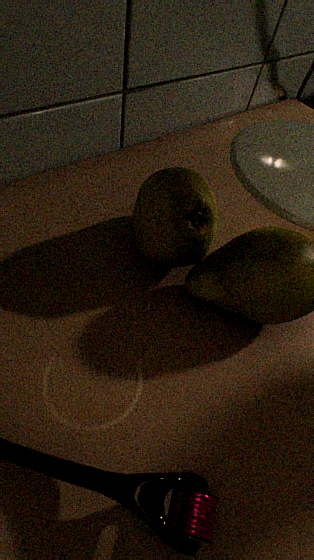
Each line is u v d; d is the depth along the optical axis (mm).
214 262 208
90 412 186
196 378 206
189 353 215
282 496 175
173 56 302
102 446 176
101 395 192
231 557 157
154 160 334
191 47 307
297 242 186
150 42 278
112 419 185
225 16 306
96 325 217
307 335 236
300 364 222
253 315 206
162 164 332
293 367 220
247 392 205
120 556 151
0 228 254
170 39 288
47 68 242
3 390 186
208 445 184
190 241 201
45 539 151
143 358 209
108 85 283
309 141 379
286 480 179
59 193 286
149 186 211
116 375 200
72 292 230
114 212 282
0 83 230
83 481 148
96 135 313
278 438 192
